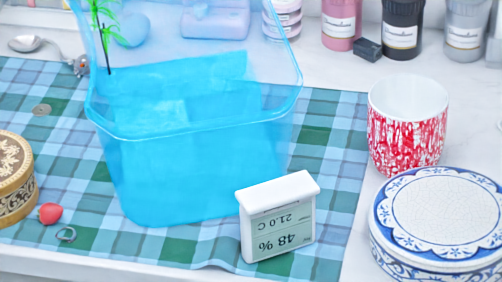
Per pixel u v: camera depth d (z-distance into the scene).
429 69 1.500
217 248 1.254
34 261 1.275
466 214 1.224
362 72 1.500
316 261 1.250
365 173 1.354
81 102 1.469
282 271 1.241
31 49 1.549
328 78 1.493
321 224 1.292
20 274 1.310
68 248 1.278
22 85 1.501
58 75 1.515
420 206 1.235
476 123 1.416
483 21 1.476
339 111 1.440
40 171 1.373
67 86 1.496
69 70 1.522
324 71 1.504
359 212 1.306
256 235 1.223
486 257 1.183
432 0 1.541
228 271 1.245
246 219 1.206
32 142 1.414
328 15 1.507
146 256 1.264
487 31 1.552
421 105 1.359
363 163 1.366
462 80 1.480
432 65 1.506
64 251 1.274
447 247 1.190
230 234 1.269
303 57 1.529
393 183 1.267
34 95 1.484
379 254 1.225
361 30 1.536
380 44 1.530
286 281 1.230
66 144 1.409
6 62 1.541
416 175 1.274
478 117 1.424
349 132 1.408
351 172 1.355
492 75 1.486
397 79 1.342
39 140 1.417
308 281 1.229
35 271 1.285
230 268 1.240
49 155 1.395
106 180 1.358
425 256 1.185
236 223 1.285
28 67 1.530
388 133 1.294
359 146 1.390
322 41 1.544
